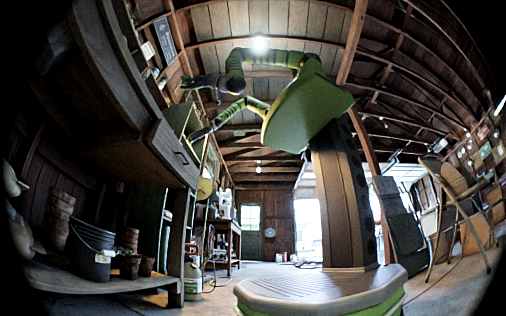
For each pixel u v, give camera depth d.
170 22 1.166
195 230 2.310
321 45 1.721
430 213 1.348
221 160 4.154
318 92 0.628
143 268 0.532
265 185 6.112
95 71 0.223
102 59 0.220
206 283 1.347
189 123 1.666
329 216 0.693
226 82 0.560
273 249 5.079
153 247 0.853
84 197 0.611
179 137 1.239
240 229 2.998
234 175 5.504
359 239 0.511
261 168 4.900
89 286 0.181
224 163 4.372
